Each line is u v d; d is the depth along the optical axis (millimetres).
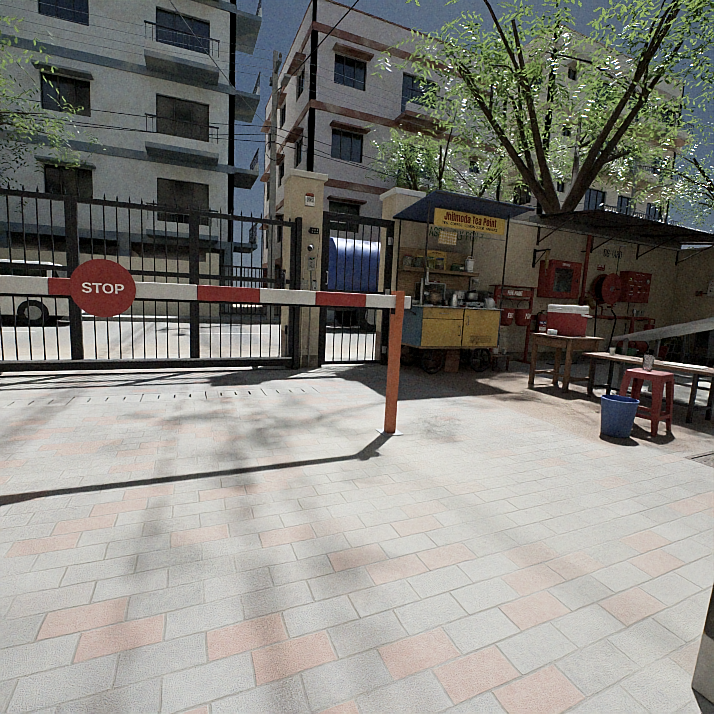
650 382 4485
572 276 6437
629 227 6234
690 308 7736
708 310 7457
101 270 1856
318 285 4905
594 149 6649
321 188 4743
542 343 4415
